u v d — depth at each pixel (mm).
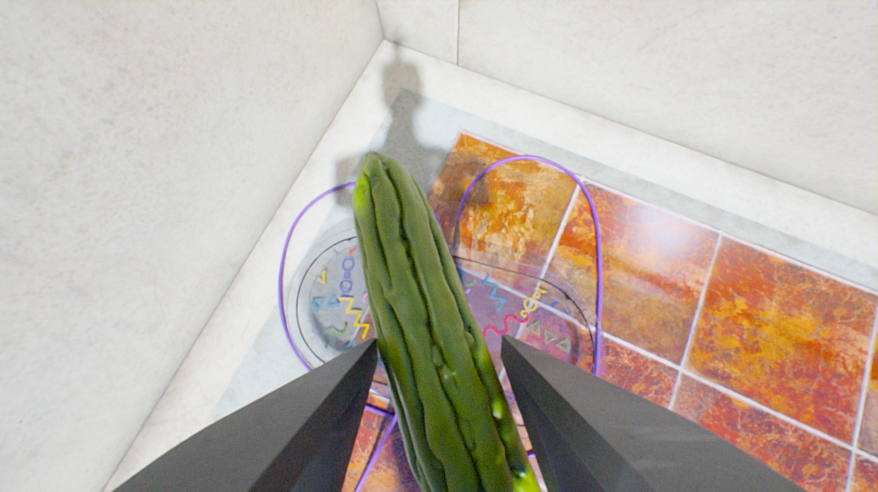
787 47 200
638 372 252
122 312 209
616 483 52
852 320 253
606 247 278
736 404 243
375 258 108
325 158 318
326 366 87
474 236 286
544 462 81
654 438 54
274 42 228
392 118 324
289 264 293
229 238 268
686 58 232
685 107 266
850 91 206
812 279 262
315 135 315
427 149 313
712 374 249
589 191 291
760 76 221
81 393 206
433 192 299
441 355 97
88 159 159
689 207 285
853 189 265
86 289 183
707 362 251
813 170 266
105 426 233
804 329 253
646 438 54
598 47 253
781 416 239
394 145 316
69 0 131
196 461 51
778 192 285
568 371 80
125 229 189
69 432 210
